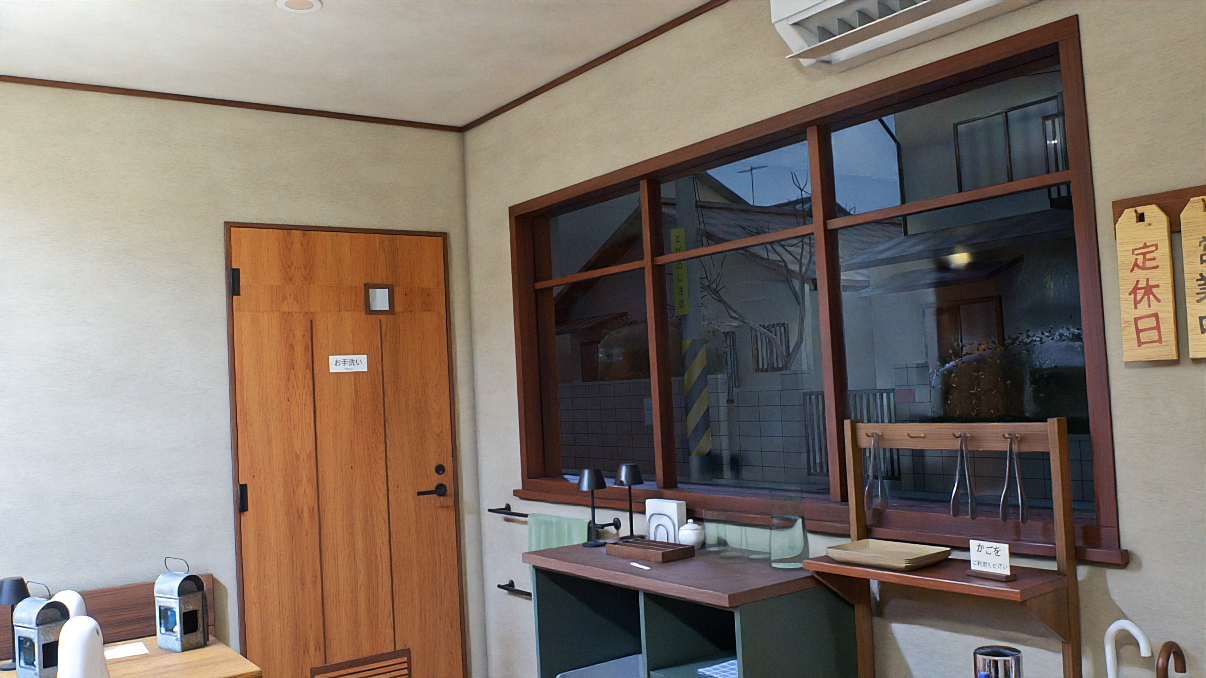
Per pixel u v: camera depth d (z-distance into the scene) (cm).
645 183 326.2
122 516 330.8
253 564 354.1
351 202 387.1
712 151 292.3
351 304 383.1
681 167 311.5
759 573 245.5
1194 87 183.6
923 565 213.5
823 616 241.1
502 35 311.2
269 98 362.0
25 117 321.9
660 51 312.0
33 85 323.9
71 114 330.2
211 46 305.4
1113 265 197.0
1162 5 188.0
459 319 411.2
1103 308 198.8
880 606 245.2
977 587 194.9
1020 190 219.5
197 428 347.3
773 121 272.1
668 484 322.0
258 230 364.0
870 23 215.7
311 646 364.1
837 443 261.9
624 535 330.4
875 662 246.5
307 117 379.0
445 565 398.2
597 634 307.5
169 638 268.4
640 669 312.7
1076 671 197.5
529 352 383.5
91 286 330.4
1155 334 186.2
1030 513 222.3
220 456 351.2
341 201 384.7
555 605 299.4
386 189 396.2
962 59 223.7
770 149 292.7
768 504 275.5
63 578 318.9
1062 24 204.1
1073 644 197.5
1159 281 185.9
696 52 298.3
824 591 241.9
